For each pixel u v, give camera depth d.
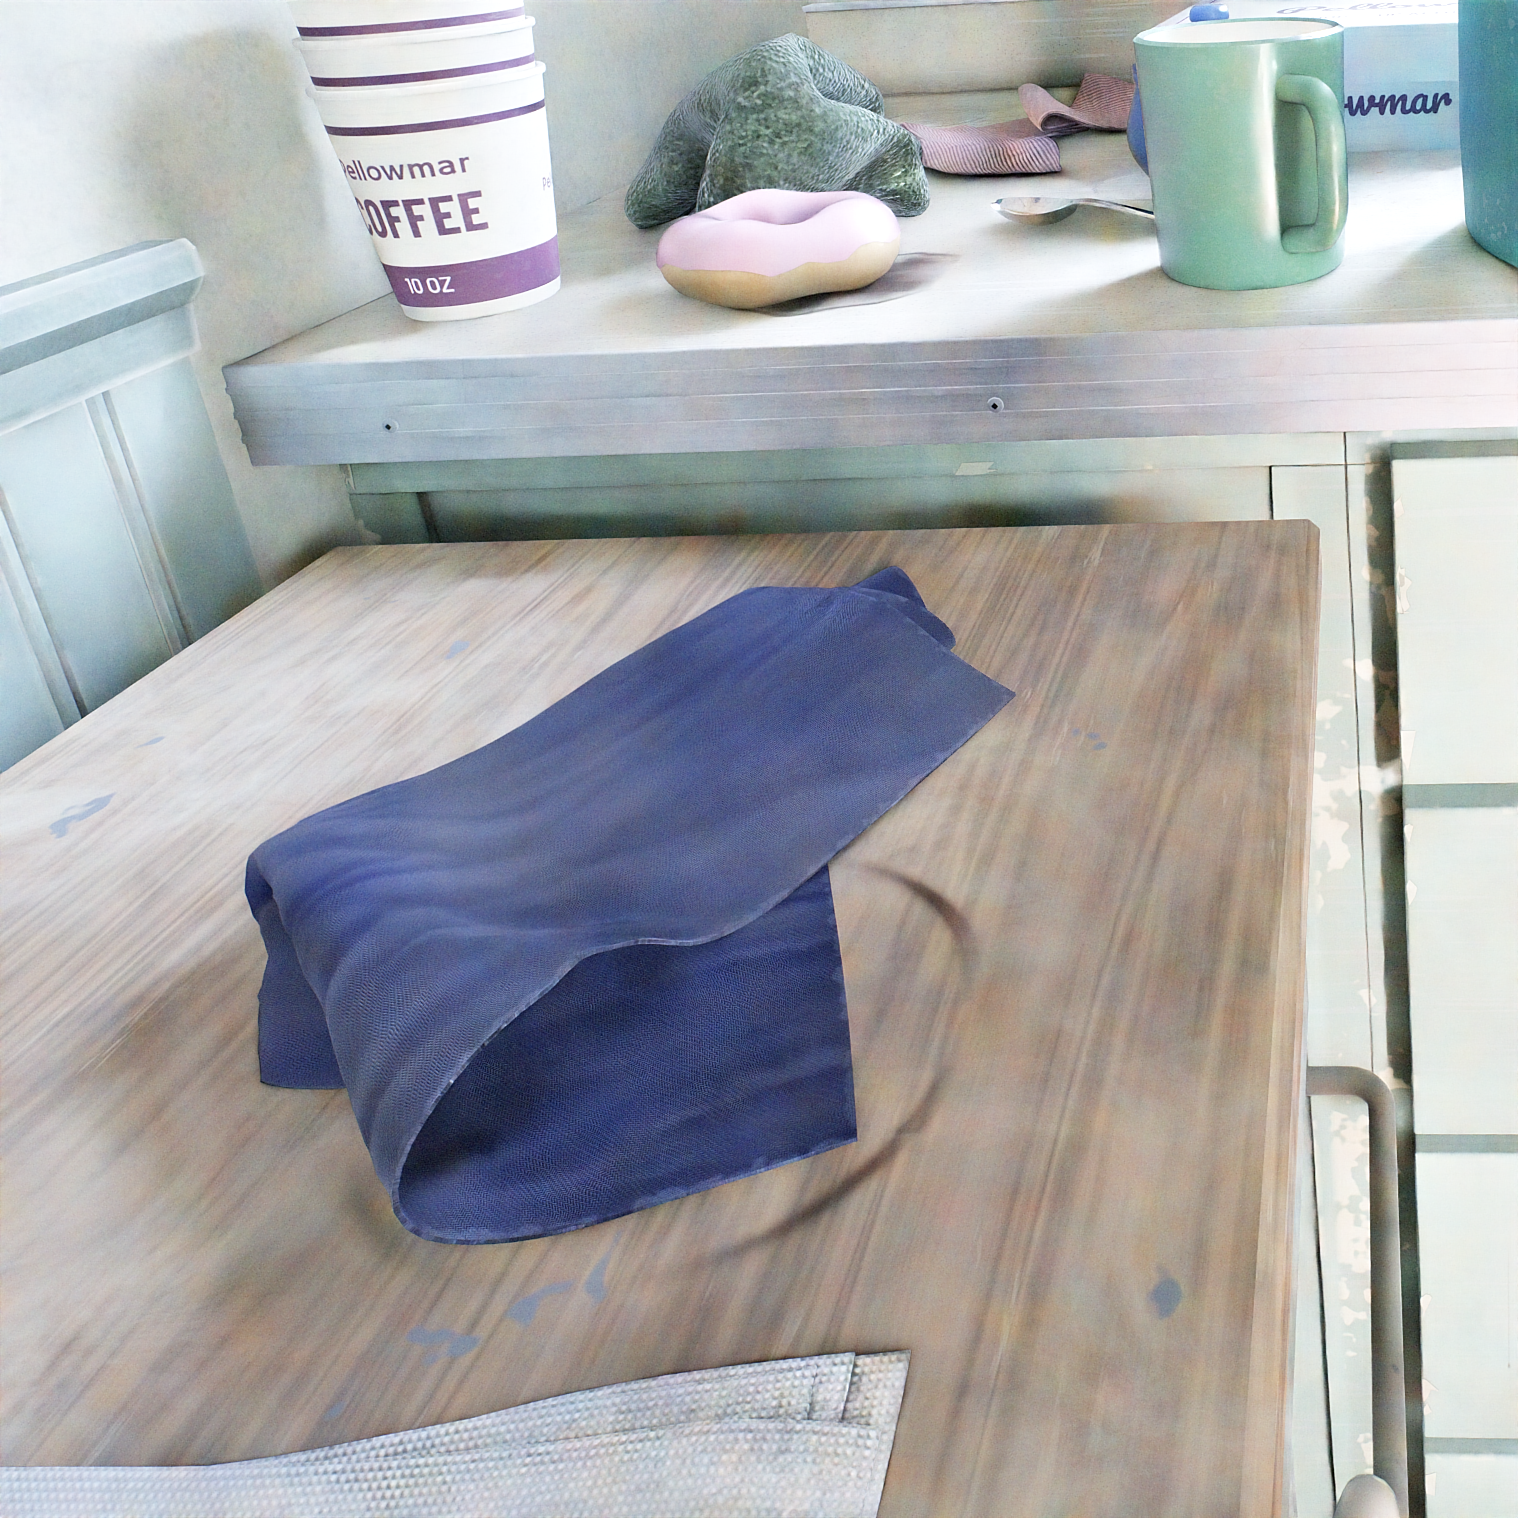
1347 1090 0.520
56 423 0.449
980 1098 0.258
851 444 0.508
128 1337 0.224
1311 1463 0.737
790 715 0.355
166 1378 0.217
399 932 0.266
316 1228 0.240
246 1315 0.226
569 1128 0.254
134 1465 0.205
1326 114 0.477
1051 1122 0.253
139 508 0.478
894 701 0.368
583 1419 0.203
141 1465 0.205
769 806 0.330
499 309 0.557
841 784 0.340
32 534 0.440
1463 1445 0.700
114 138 0.476
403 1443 0.202
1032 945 0.295
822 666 0.371
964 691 0.378
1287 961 0.289
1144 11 1.046
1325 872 0.609
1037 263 0.587
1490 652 0.547
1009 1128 0.252
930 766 0.353
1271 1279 0.225
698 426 0.508
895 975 0.289
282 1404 0.212
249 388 0.511
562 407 0.508
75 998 0.295
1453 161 0.736
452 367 0.505
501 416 0.511
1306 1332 0.706
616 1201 0.240
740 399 0.503
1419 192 0.672
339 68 0.510
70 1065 0.278
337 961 0.263
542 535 0.578
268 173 0.542
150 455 0.483
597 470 0.562
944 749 0.359
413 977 0.255
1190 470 0.555
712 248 0.529
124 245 0.478
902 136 0.674
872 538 0.482
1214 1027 0.271
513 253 0.554
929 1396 0.208
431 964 0.258
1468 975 0.599
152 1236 0.241
